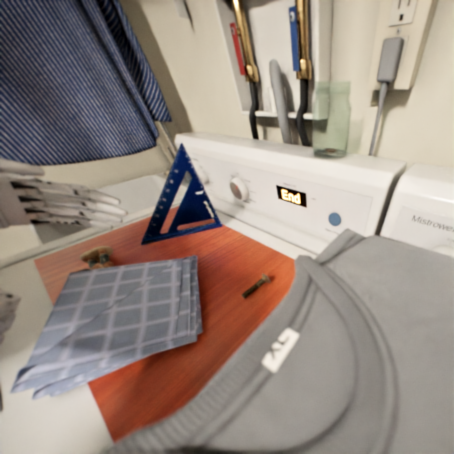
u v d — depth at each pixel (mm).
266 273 335
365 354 96
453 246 259
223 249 388
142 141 563
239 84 425
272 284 316
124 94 493
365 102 337
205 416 79
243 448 73
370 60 299
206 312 276
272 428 77
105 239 417
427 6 218
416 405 80
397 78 270
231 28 342
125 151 541
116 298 247
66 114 445
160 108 562
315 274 138
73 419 188
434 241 270
